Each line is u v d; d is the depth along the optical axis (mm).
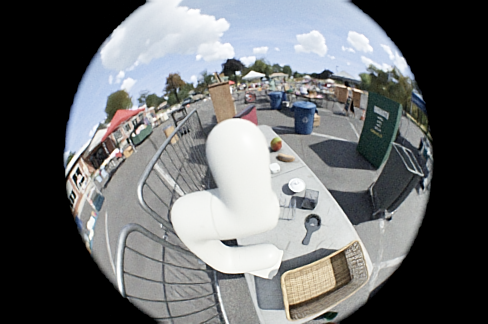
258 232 128
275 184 722
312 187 641
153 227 1182
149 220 1279
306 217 504
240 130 114
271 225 128
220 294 492
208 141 124
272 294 231
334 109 4195
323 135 2471
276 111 4431
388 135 853
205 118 5519
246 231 124
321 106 4642
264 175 119
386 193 574
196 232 121
